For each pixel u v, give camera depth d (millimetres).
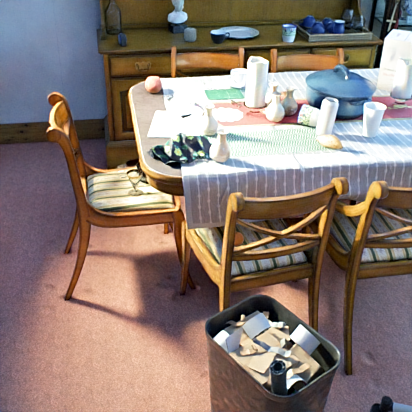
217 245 2238
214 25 3828
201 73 3535
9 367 2297
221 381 1826
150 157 2211
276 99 2470
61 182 3573
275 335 1839
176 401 2171
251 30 3704
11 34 3661
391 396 2211
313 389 1666
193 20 3799
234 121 2516
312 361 1724
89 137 4108
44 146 3999
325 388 1722
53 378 2254
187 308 2613
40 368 2296
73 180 2325
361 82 2530
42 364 2313
